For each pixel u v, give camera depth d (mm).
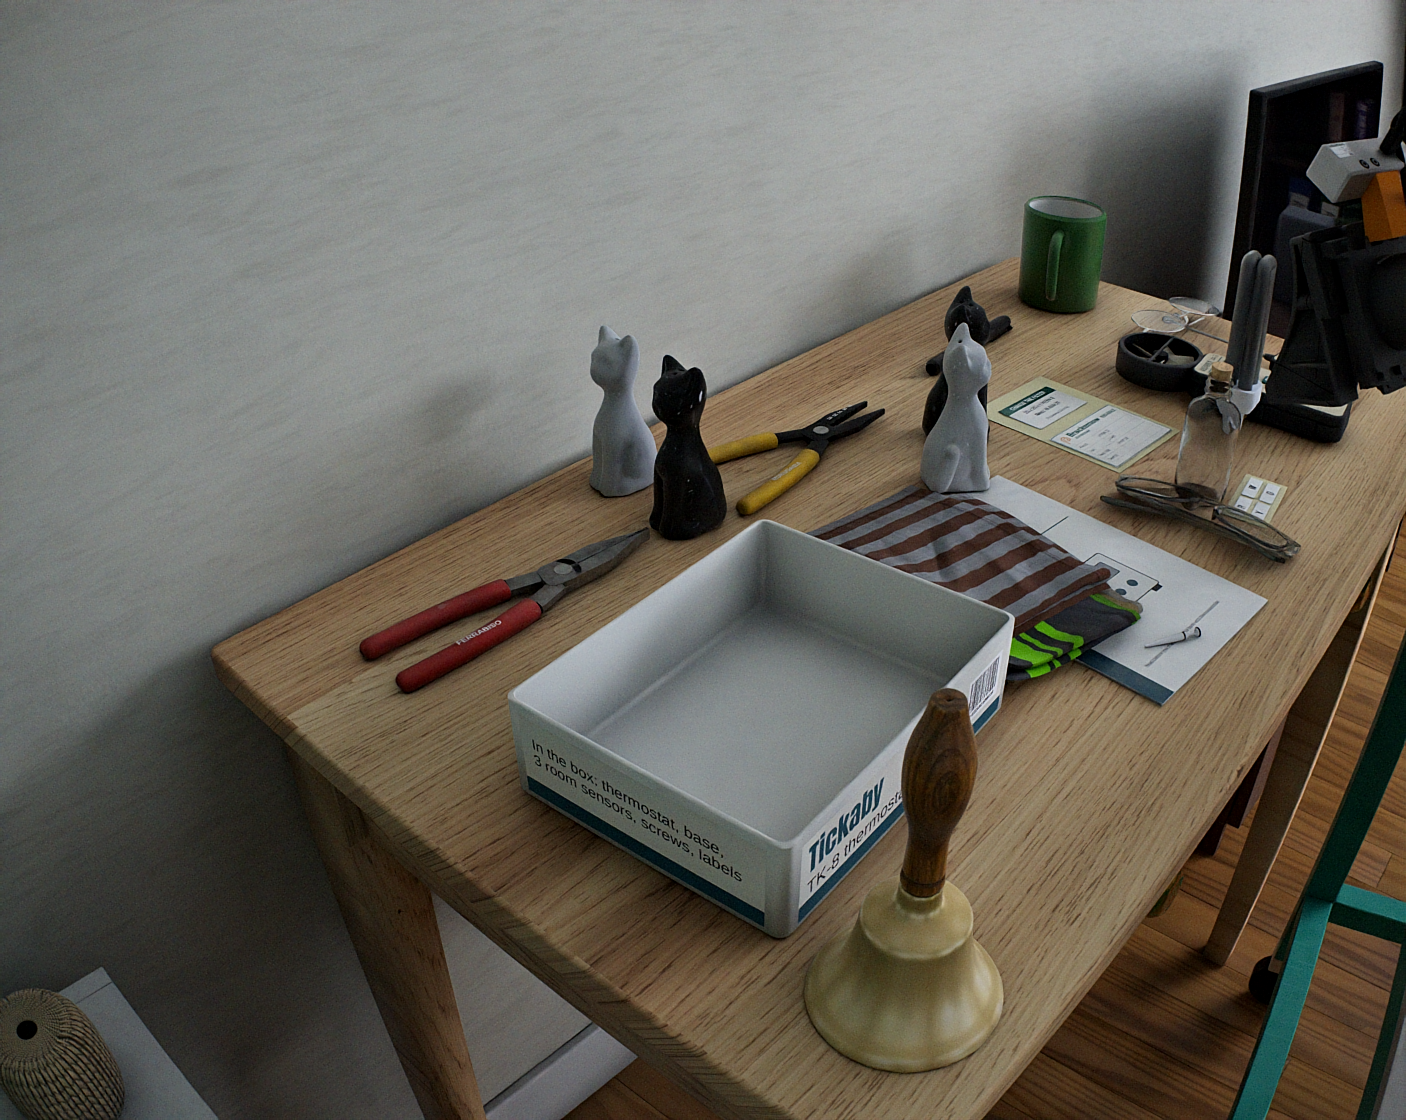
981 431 803
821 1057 455
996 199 1224
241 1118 861
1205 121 1610
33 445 574
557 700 589
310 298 679
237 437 675
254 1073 858
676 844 521
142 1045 595
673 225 885
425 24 661
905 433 904
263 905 813
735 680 656
